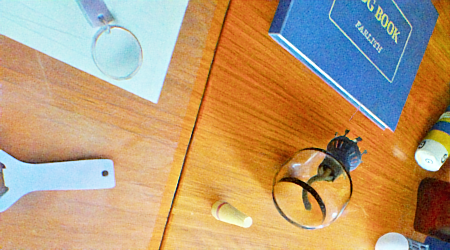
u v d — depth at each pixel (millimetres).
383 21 459
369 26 445
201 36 332
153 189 343
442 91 630
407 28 494
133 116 314
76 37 272
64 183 290
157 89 320
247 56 368
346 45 429
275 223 459
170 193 356
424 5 503
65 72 274
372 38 455
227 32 347
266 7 367
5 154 260
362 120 513
